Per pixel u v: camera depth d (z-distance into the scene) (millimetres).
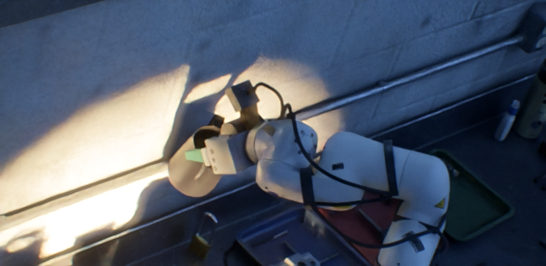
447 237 3224
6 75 2332
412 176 2433
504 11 3307
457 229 3246
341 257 3084
